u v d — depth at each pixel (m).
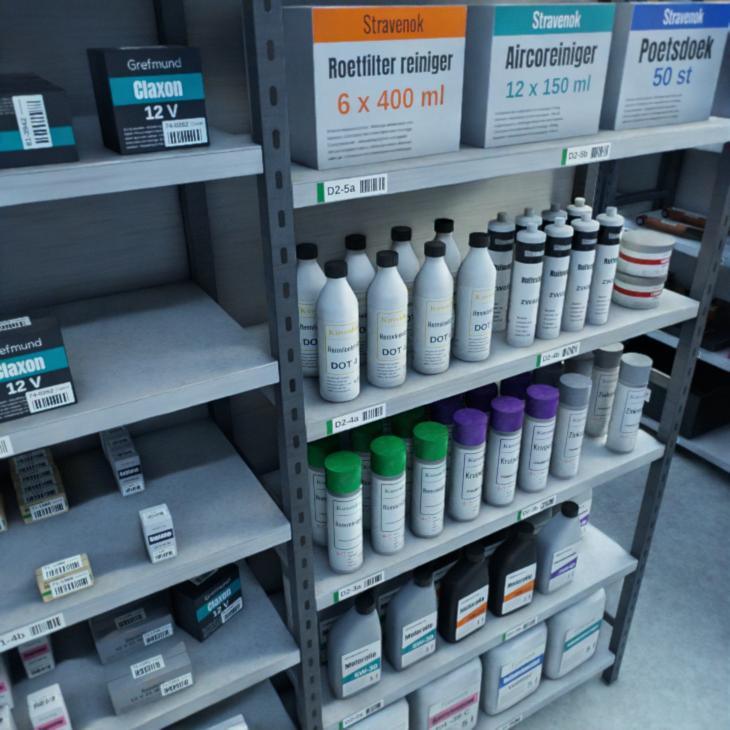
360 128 0.959
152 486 1.224
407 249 1.204
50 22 1.024
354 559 1.282
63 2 1.022
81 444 1.322
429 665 1.549
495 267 1.296
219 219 1.280
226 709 1.501
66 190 0.758
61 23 1.031
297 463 1.086
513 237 1.280
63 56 1.050
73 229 1.158
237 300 1.367
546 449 1.452
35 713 1.065
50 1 1.013
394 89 0.964
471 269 1.169
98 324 1.112
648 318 1.412
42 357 0.844
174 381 0.942
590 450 1.641
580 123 1.166
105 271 1.213
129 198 1.183
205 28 1.135
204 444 1.339
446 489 1.473
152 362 0.992
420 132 1.015
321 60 0.890
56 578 0.979
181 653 1.203
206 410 1.434
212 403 1.394
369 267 1.172
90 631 1.316
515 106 1.082
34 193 0.743
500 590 1.622
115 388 0.926
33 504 1.127
